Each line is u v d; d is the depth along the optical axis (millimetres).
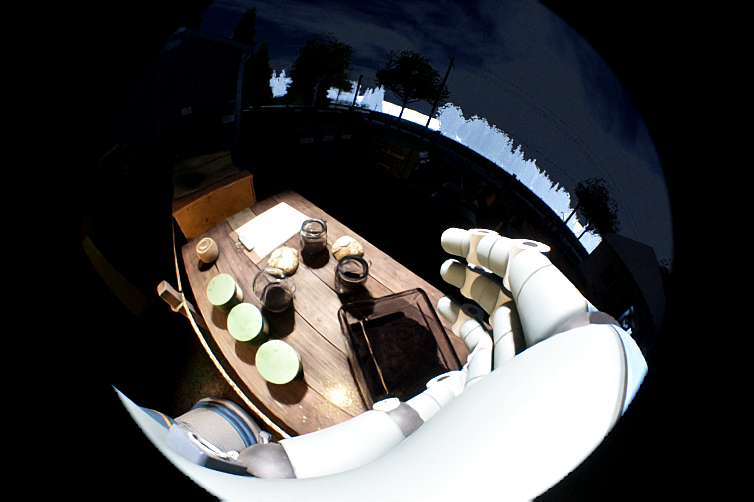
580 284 1445
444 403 71
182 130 1452
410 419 57
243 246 491
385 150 2210
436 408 67
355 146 4725
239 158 2711
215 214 624
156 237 920
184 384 366
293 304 439
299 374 314
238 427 328
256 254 502
